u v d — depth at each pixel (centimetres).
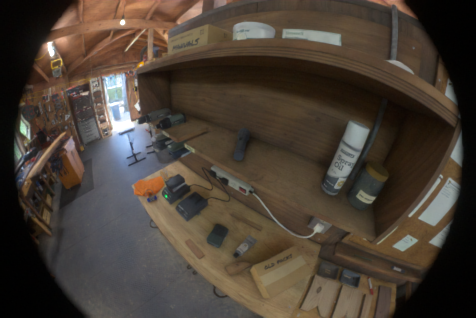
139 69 54.4
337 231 48.7
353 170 35.5
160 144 77.7
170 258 110.1
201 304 74.0
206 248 56.1
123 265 84.9
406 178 15.3
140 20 136.9
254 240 61.1
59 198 109.7
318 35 18.4
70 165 129.3
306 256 52.5
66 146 121.6
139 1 97.9
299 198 30.0
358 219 23.2
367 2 11.9
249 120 54.8
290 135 46.8
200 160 89.5
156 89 72.9
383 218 18.7
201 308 70.4
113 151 267.0
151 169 231.2
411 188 12.7
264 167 39.8
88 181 169.2
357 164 33.6
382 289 26.4
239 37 27.4
